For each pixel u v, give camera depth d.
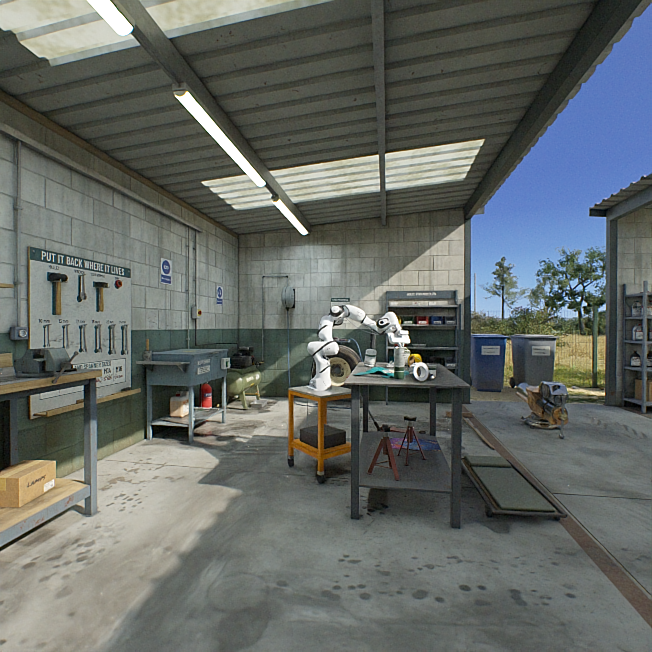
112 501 2.413
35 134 2.549
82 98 2.477
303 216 5.397
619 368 5.324
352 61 2.326
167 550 1.890
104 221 3.195
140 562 1.791
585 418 4.633
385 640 1.349
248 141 3.221
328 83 2.520
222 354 4.265
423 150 3.606
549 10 2.055
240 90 2.570
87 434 2.222
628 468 2.990
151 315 3.850
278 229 5.992
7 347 2.372
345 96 2.676
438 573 1.721
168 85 2.459
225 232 5.611
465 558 1.833
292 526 2.128
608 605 1.512
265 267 6.022
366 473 2.374
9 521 1.794
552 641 1.339
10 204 2.383
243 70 2.369
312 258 5.887
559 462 3.131
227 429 4.117
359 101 2.748
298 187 4.311
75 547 1.905
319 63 2.323
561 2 1.977
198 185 4.045
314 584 1.647
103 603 1.520
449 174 4.277
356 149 3.491
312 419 4.574
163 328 4.060
